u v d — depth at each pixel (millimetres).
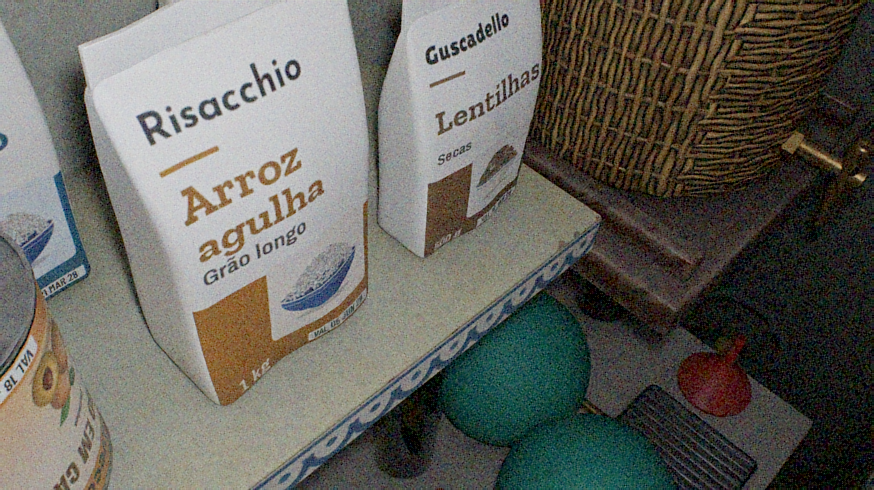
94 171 472
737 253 548
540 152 575
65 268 395
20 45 405
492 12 372
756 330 1791
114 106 254
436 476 865
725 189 563
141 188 269
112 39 242
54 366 278
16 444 263
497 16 375
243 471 347
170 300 320
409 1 331
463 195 421
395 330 406
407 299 421
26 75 329
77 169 476
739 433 928
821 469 1851
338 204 344
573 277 1081
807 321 1672
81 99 451
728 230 562
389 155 401
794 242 1599
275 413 368
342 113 319
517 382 779
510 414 788
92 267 420
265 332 357
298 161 308
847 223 1489
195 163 278
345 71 315
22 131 335
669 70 488
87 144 471
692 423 930
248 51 282
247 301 332
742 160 542
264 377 381
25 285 268
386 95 373
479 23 367
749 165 554
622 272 527
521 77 402
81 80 443
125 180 275
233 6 275
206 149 280
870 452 1176
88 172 471
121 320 398
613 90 513
